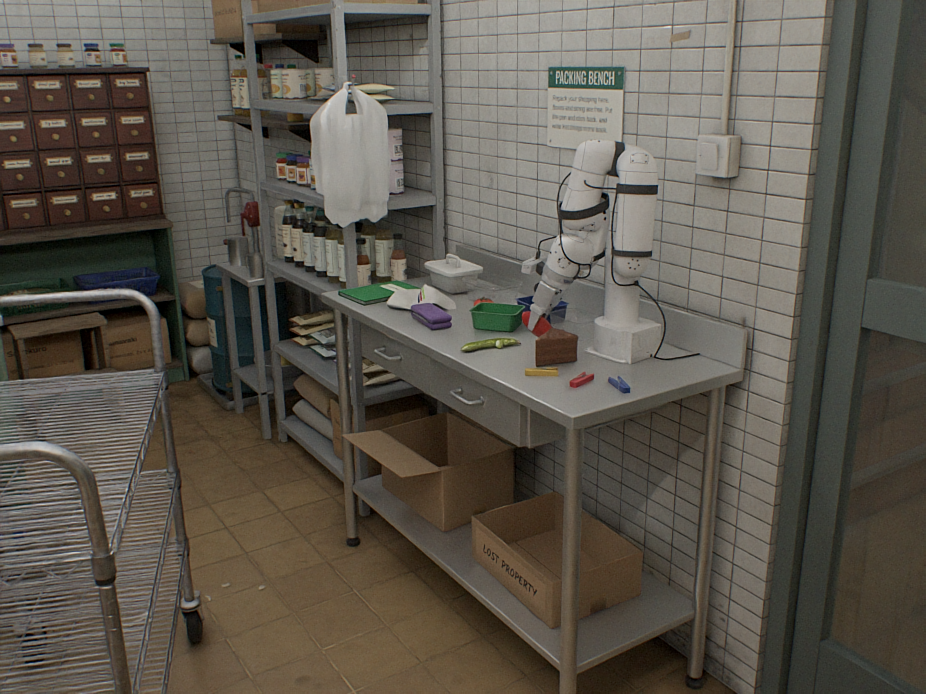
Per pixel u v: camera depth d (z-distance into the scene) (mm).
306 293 4074
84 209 4076
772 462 1991
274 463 3533
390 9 2694
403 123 3122
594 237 2034
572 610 1906
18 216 3918
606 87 2219
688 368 1990
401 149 2924
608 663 2336
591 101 2274
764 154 1862
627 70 2154
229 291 3870
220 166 4639
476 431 2791
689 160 2039
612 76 2194
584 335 2238
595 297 2359
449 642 2430
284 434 3722
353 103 2916
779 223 1861
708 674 2289
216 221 4700
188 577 2336
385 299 2584
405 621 2524
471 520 2613
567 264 2007
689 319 2084
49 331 3824
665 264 2163
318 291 3094
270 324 3567
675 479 2269
